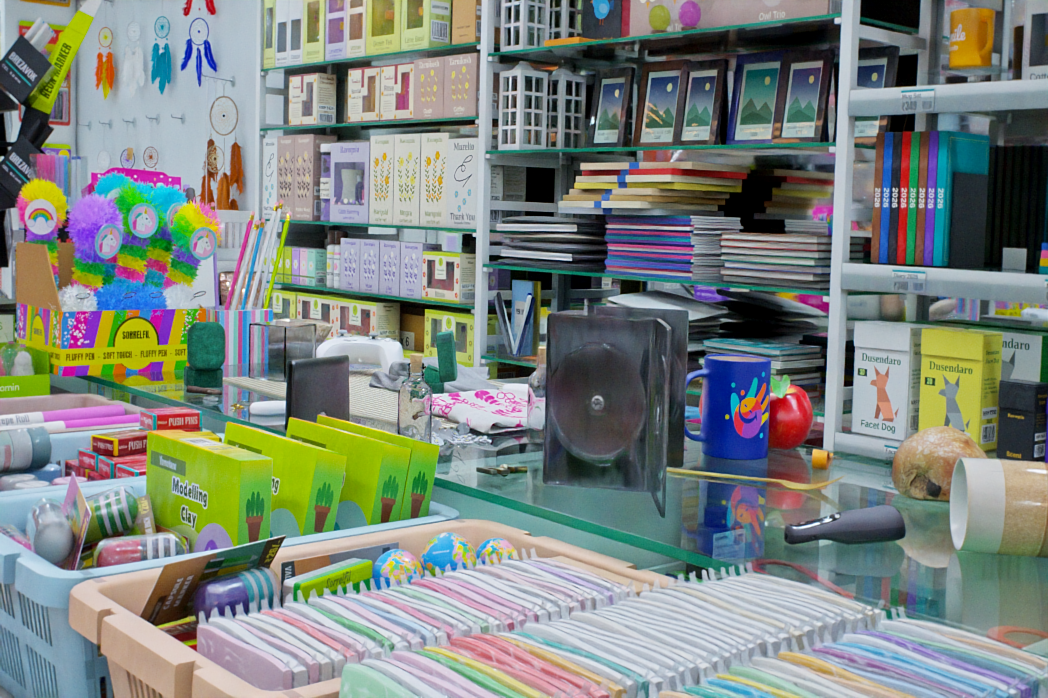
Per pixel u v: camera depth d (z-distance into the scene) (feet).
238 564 3.439
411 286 11.741
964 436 4.386
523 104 10.630
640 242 9.671
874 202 8.064
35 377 6.731
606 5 10.515
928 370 7.802
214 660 3.019
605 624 2.878
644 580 3.604
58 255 7.298
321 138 12.997
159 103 16.396
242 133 14.777
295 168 13.212
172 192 7.544
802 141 9.015
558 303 11.517
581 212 9.984
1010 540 3.591
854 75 8.089
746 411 4.994
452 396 5.908
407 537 4.001
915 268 7.741
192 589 3.357
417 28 11.559
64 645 3.557
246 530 3.907
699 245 9.330
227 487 3.928
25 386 6.701
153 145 16.564
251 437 4.389
